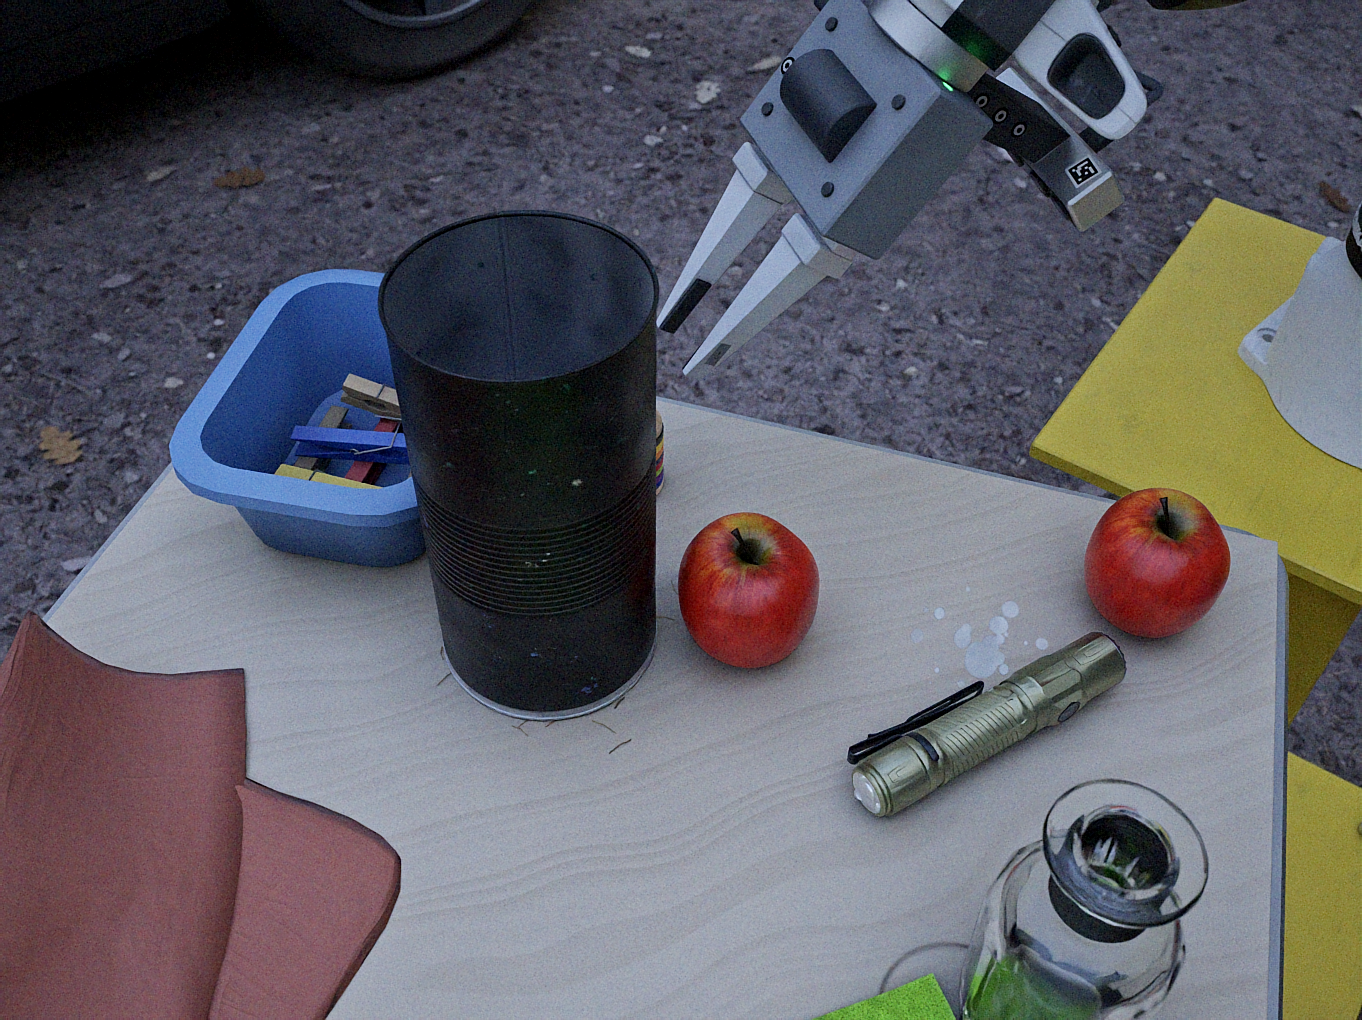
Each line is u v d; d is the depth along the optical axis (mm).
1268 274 933
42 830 506
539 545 504
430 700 596
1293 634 931
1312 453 807
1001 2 494
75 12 1856
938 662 613
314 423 712
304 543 638
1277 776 574
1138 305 906
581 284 530
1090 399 839
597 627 551
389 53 2257
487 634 551
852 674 608
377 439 670
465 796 563
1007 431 1742
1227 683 606
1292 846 1315
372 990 503
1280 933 524
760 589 568
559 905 529
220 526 668
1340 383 787
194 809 548
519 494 483
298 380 698
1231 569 654
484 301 536
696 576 580
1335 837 1322
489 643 555
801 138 566
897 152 529
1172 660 615
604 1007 500
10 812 502
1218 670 611
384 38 2235
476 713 592
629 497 513
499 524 496
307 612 631
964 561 656
